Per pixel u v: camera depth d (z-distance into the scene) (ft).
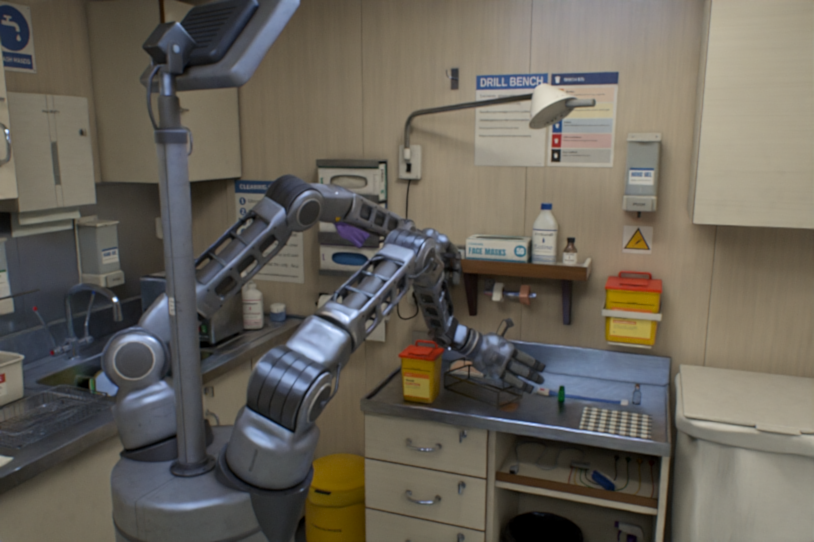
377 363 8.550
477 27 7.352
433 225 7.949
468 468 6.655
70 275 7.530
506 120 7.424
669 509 7.605
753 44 5.440
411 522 6.998
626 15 6.822
